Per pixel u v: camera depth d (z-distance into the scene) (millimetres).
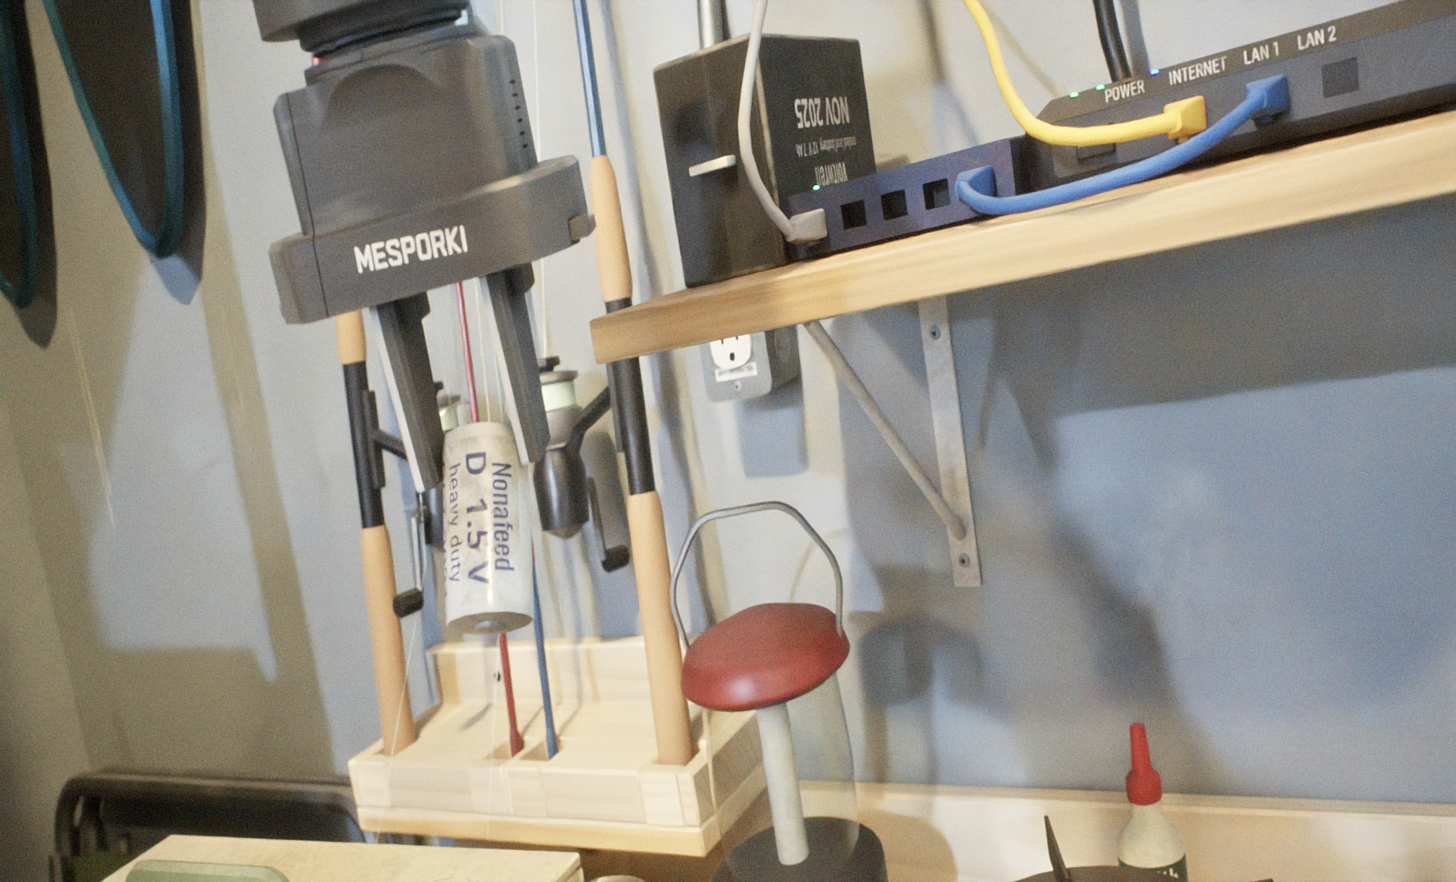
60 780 1427
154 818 1404
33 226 1240
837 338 826
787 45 621
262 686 1245
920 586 829
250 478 1190
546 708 916
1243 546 713
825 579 867
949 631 824
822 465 851
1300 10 645
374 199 417
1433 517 658
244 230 1125
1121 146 505
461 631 456
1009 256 465
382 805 982
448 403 929
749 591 904
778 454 868
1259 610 715
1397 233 641
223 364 1178
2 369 1390
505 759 955
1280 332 680
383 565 983
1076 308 737
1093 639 771
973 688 822
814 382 842
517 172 420
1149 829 704
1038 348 754
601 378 939
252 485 1191
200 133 1131
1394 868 682
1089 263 450
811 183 636
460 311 919
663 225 882
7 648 1384
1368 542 677
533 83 919
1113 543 753
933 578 822
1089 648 774
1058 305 743
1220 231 424
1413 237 638
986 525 795
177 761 1355
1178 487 726
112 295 1252
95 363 1291
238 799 1198
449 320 1011
